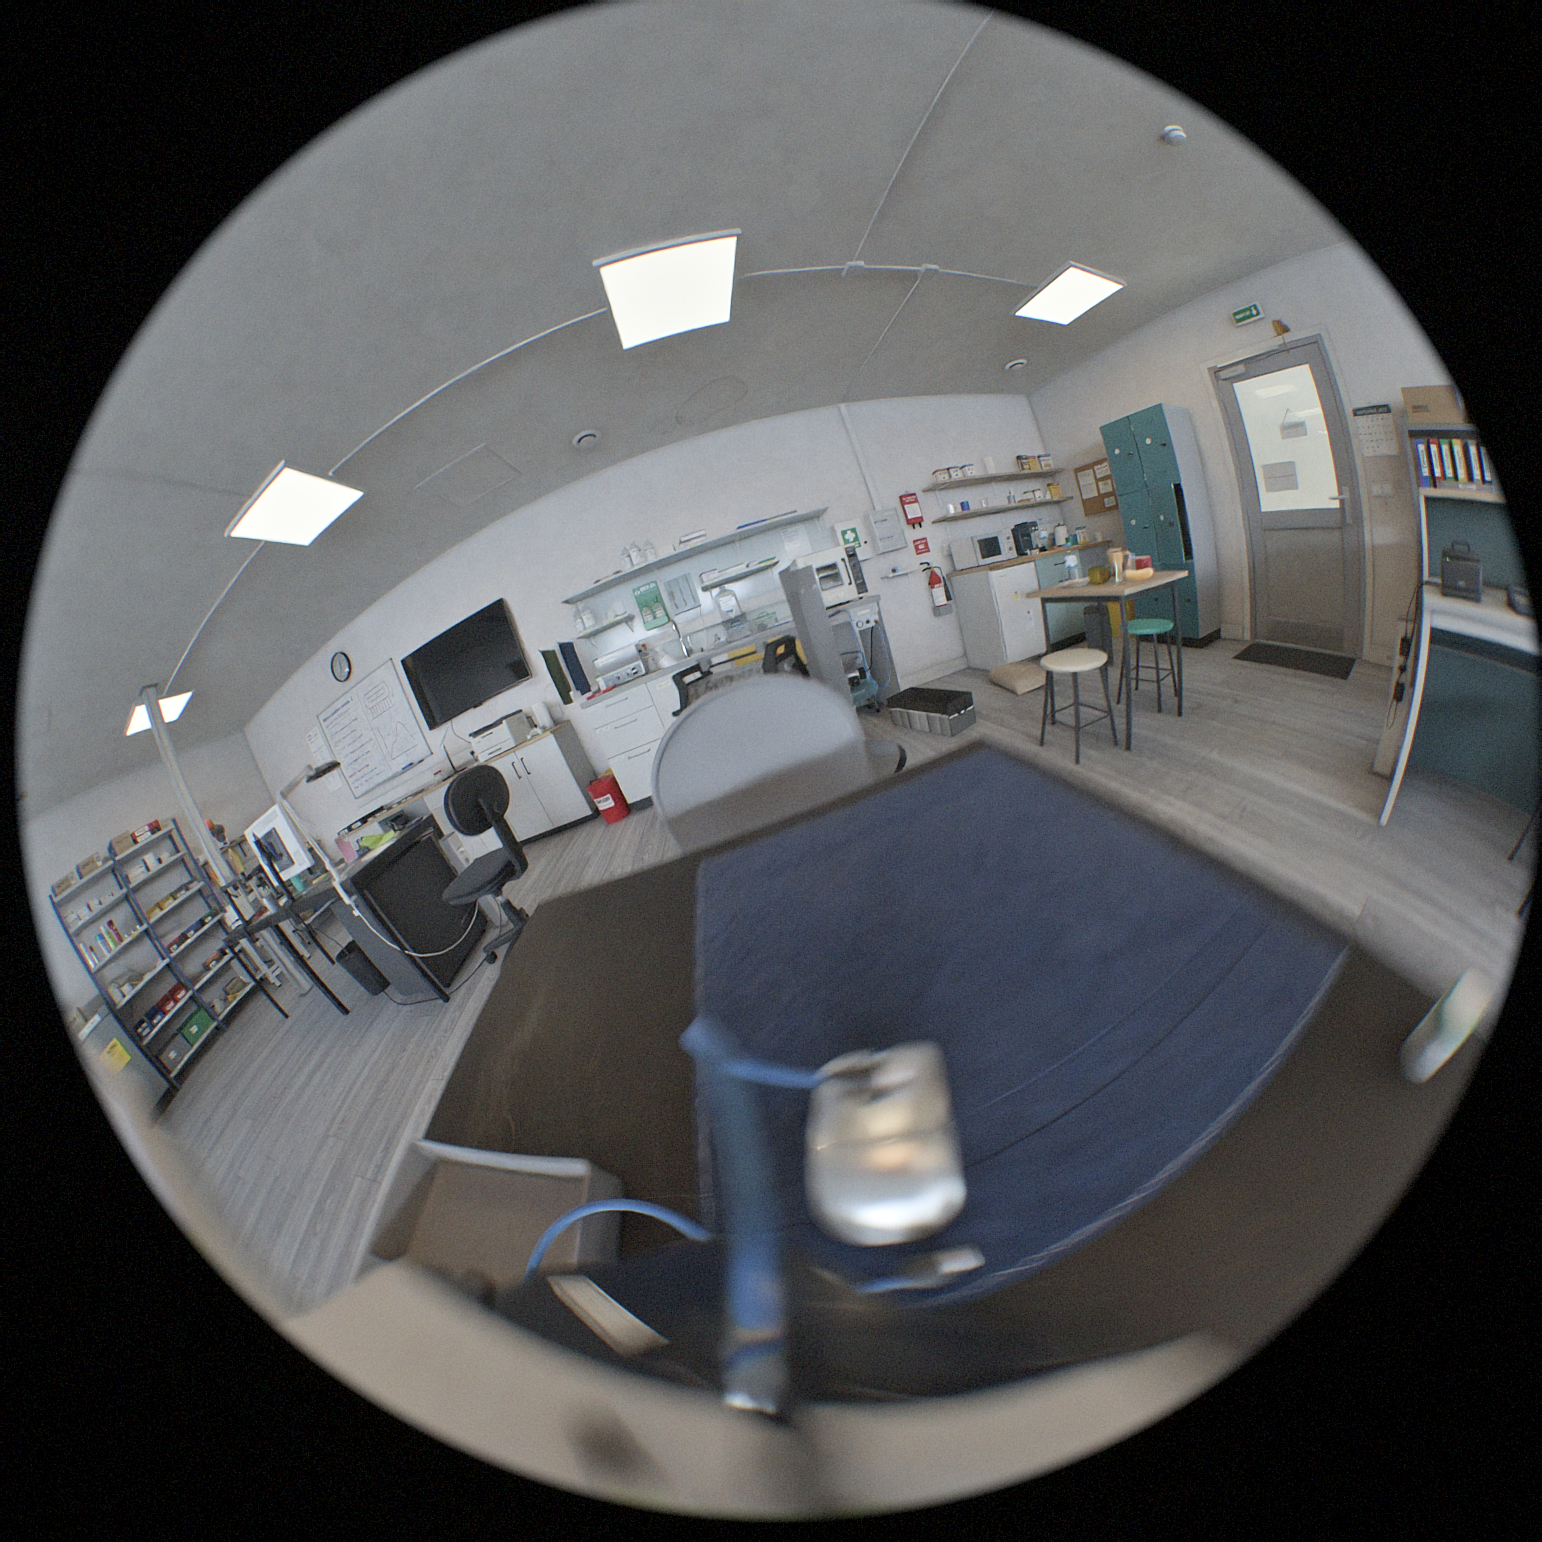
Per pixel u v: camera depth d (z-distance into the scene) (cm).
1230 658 167.0
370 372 64.5
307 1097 65.2
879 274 113.0
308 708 243.3
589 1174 11.9
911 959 23.3
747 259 94.3
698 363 163.6
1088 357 186.9
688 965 29.7
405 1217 8.1
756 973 26.5
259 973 154.9
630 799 269.2
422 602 249.2
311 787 264.2
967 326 160.8
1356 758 58.9
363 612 236.4
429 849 159.0
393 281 37.9
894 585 315.1
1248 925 12.8
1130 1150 8.0
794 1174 12.9
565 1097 19.3
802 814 47.6
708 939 31.5
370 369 63.3
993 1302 5.1
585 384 146.1
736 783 85.2
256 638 141.9
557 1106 18.6
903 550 307.0
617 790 274.1
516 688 288.0
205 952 112.9
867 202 67.3
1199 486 158.3
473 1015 117.0
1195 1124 7.1
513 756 264.1
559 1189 12.8
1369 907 29.8
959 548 287.4
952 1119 13.2
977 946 22.1
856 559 254.4
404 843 139.8
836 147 41.1
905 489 290.8
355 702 255.5
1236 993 10.5
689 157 40.0
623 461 250.0
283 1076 71.8
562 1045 23.8
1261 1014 8.7
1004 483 299.3
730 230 75.9
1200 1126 6.9
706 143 35.6
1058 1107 11.5
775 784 86.7
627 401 177.0
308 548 122.6
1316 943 8.8
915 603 322.6
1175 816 97.6
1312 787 67.5
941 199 62.8
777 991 24.4
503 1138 16.0
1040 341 173.0
